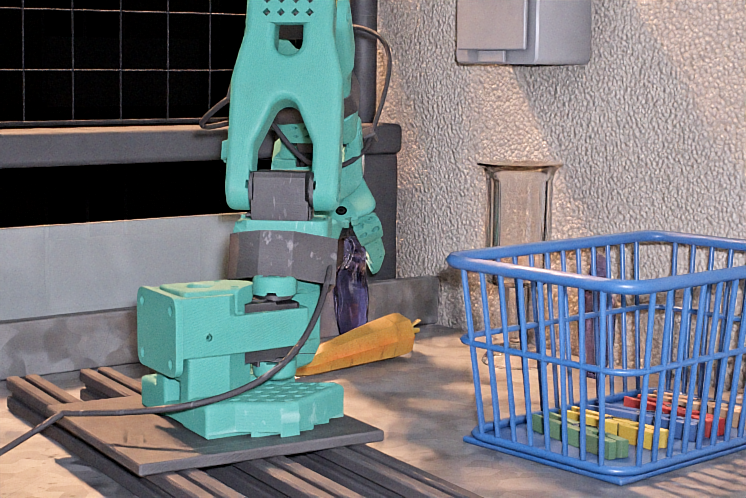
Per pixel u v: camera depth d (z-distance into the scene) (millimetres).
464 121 1182
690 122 998
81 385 974
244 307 772
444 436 852
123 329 1036
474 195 1179
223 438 741
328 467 755
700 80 989
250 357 778
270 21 825
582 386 763
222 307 755
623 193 1051
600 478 764
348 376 1011
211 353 755
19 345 988
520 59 1048
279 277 785
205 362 753
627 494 742
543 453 792
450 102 1194
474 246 1183
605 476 762
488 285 1173
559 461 784
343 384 986
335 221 1025
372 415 901
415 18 1221
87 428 758
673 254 943
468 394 960
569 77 1086
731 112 970
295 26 849
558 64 1056
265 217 809
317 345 837
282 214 808
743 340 803
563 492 744
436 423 883
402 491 690
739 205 971
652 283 735
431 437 850
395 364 1053
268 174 807
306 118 814
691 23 992
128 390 871
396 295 1187
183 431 754
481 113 1165
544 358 779
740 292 975
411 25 1226
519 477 770
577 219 1089
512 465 793
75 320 1012
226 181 811
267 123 825
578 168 1085
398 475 699
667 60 1011
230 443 731
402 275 1259
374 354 1039
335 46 823
